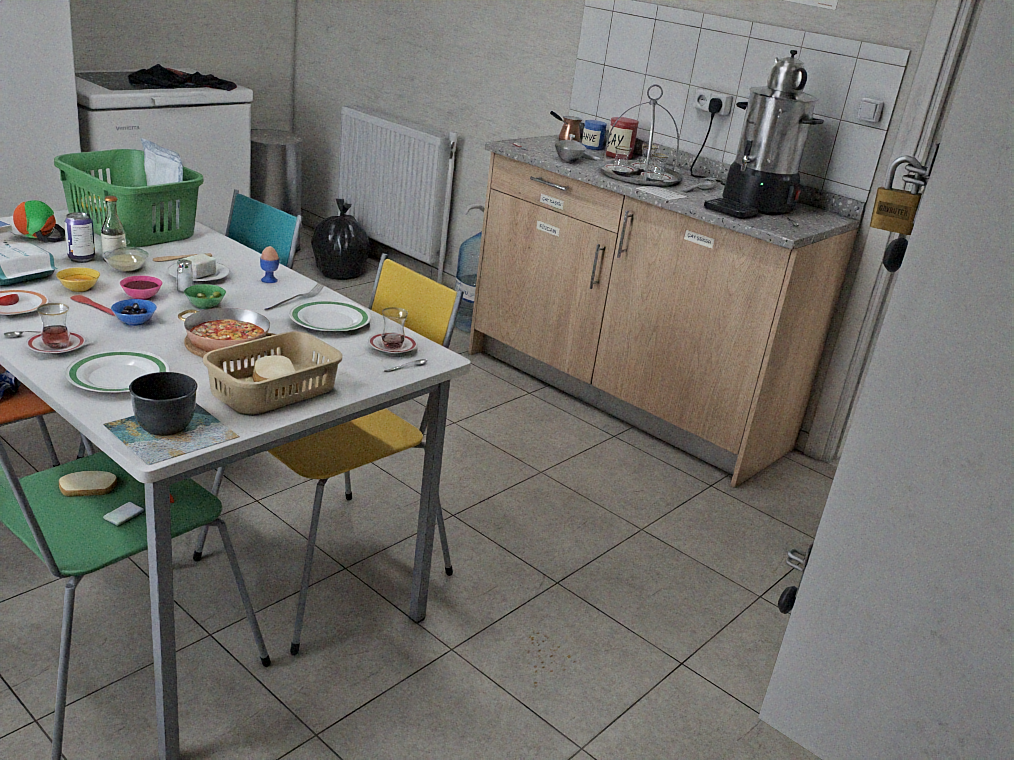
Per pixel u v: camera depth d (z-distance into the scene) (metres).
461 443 3.315
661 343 3.326
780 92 2.987
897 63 3.002
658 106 3.616
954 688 0.926
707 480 3.294
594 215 3.383
